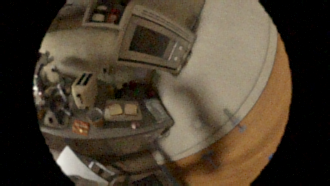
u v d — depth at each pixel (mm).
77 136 203
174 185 535
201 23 424
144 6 224
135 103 660
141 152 969
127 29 279
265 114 125
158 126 566
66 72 351
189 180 400
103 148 459
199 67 489
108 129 375
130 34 303
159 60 484
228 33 283
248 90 232
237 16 180
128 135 412
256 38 135
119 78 777
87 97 343
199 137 455
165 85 785
